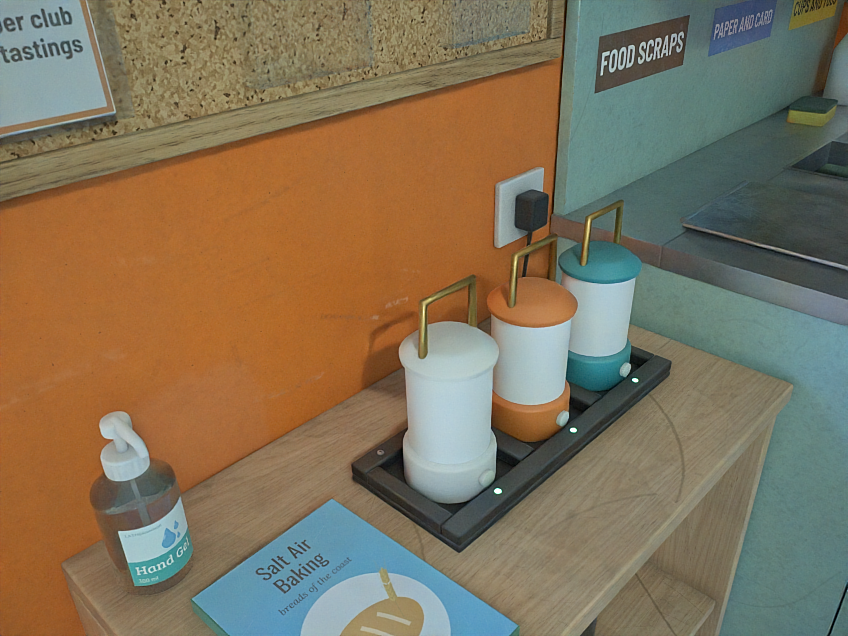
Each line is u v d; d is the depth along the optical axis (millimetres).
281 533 661
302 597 582
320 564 610
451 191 856
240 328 699
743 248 903
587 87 945
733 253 891
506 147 904
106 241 576
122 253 589
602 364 804
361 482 708
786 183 1100
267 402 756
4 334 543
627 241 948
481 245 933
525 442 751
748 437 769
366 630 554
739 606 1047
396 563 609
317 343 780
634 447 752
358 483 712
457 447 649
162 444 679
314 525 649
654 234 947
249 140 639
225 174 633
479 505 655
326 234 739
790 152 1230
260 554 621
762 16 1257
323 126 692
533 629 568
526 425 738
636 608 1012
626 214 1008
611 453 745
